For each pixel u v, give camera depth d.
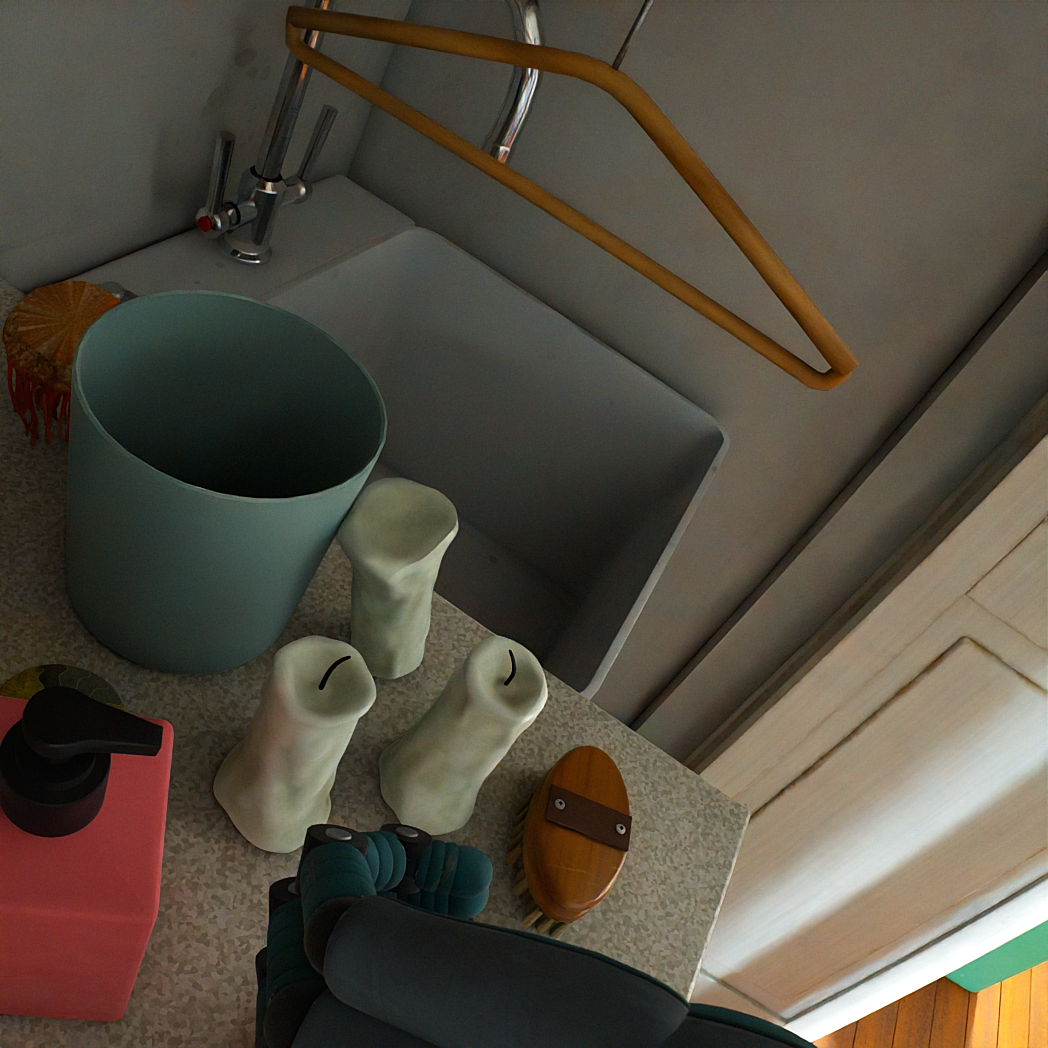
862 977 1.230
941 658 0.924
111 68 0.635
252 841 0.441
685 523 0.862
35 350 0.492
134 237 0.795
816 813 1.093
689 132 0.910
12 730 0.274
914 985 1.187
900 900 1.118
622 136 0.939
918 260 0.881
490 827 0.508
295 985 0.167
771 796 1.114
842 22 0.803
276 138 0.780
